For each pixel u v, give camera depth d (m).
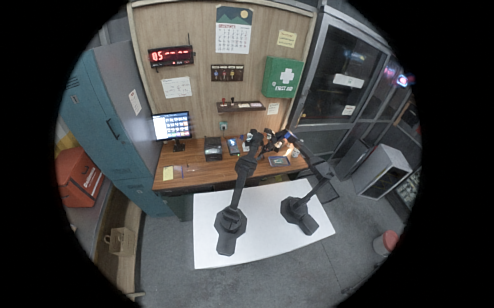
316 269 1.207
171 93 0.974
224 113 1.206
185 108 1.089
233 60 0.908
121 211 1.311
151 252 1.248
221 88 1.040
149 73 0.829
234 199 0.674
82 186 0.669
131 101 0.730
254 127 1.395
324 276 1.139
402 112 1.746
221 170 1.077
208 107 1.131
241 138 1.370
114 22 0.566
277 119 1.383
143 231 1.402
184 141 1.300
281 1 0.675
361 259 1.211
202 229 0.766
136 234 1.167
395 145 2.019
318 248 1.382
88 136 0.598
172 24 0.658
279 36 0.834
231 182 1.033
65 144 0.828
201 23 0.696
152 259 1.196
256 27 0.772
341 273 1.134
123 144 0.706
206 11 0.650
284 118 1.379
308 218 0.792
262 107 1.070
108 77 0.495
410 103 1.521
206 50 0.823
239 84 1.047
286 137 0.754
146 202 1.203
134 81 0.757
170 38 0.714
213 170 1.071
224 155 1.198
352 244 1.373
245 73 0.994
